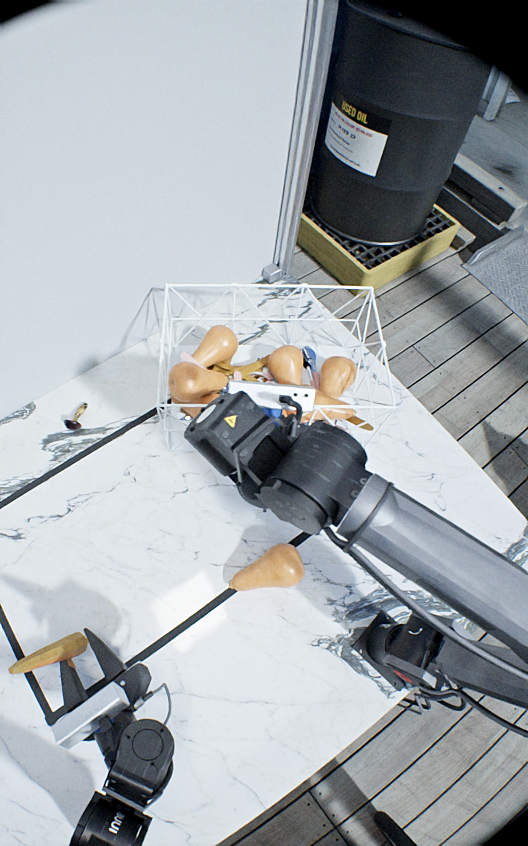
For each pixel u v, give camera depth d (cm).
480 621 26.7
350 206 166.8
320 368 82.2
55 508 72.2
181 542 69.7
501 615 25.3
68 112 43.6
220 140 58.4
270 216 78.4
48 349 72.4
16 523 71.2
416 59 108.5
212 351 75.8
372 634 61.4
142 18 38.6
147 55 42.8
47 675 61.7
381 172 148.0
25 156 44.9
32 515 71.7
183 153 56.9
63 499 72.8
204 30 43.4
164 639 63.8
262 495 33.2
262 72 52.4
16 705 59.9
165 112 50.2
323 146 161.9
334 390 74.8
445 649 45.0
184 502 72.4
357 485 29.5
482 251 190.8
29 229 52.8
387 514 28.7
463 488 72.8
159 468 74.9
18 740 57.9
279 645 63.3
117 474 74.5
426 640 49.2
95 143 48.6
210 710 59.8
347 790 113.7
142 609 65.6
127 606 65.8
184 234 69.8
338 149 152.4
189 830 53.2
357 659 62.2
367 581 66.9
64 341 73.2
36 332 67.8
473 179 204.4
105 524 71.0
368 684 60.8
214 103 52.8
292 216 77.5
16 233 52.2
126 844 36.4
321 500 29.2
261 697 60.4
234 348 77.1
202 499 72.6
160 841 52.6
